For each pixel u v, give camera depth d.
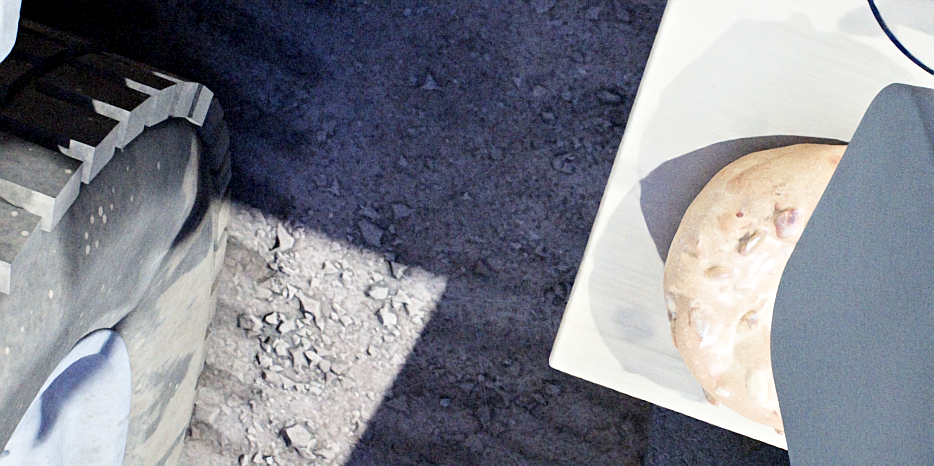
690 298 0.563
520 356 1.640
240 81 1.564
